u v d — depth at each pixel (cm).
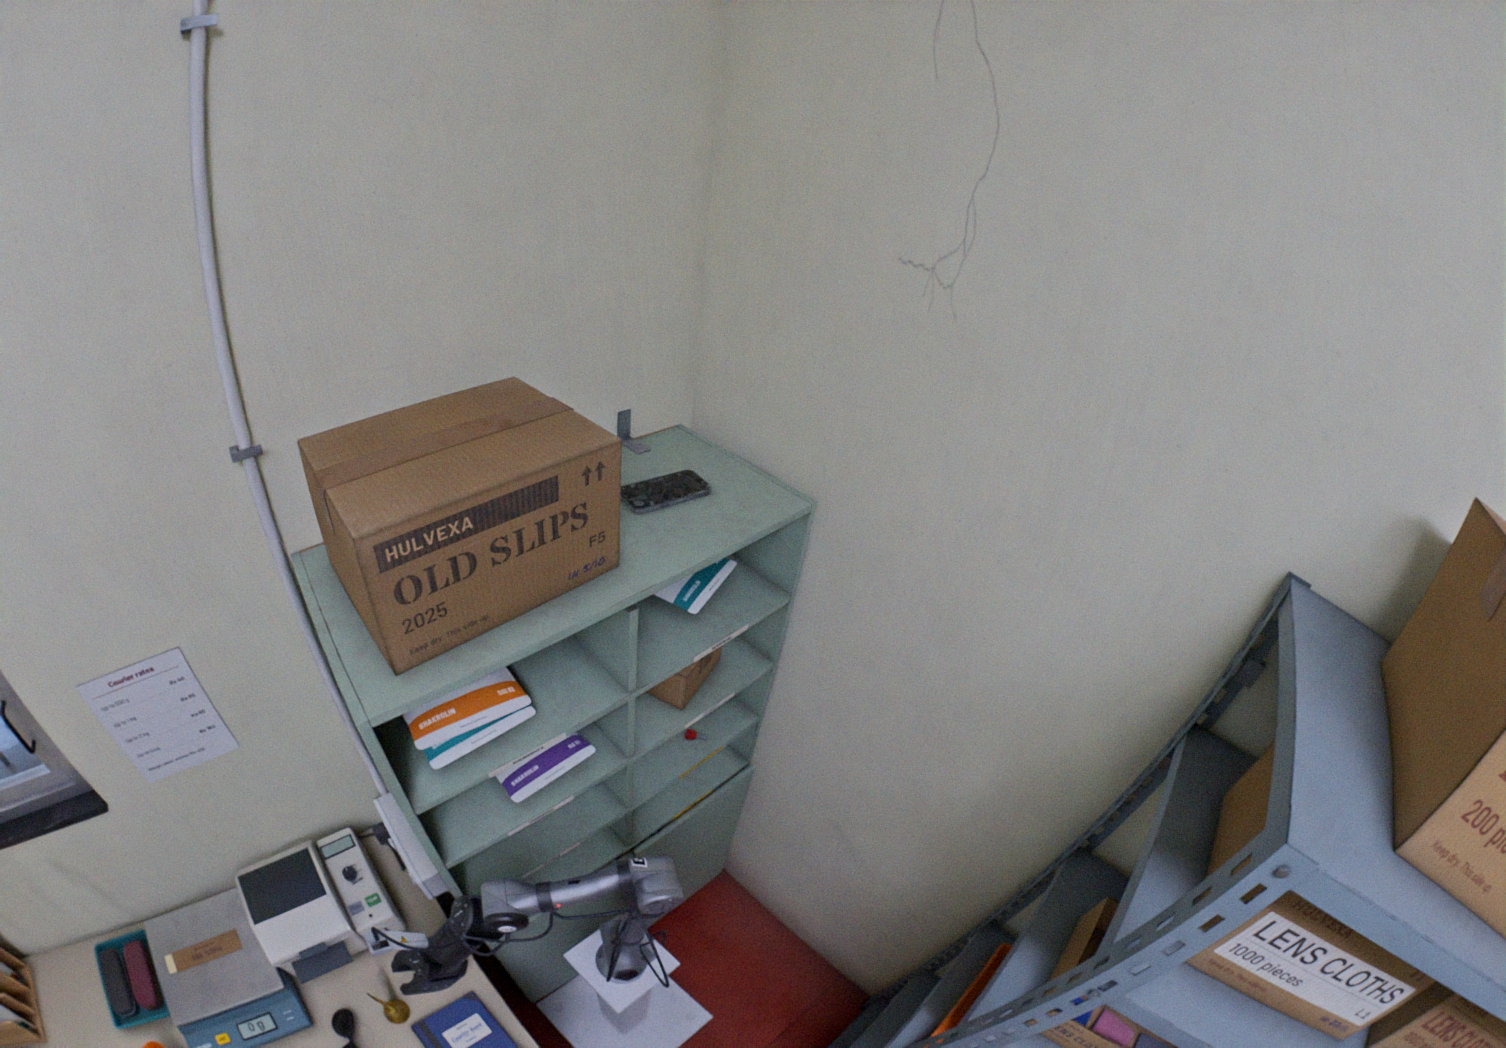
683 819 127.1
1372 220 30.9
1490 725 11.3
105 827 62.8
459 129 69.5
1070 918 66.3
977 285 73.6
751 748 137.7
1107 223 57.4
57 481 48.4
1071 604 74.9
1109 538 68.4
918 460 89.3
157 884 73.3
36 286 38.9
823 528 108.4
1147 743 68.0
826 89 79.6
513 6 64.6
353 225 66.2
